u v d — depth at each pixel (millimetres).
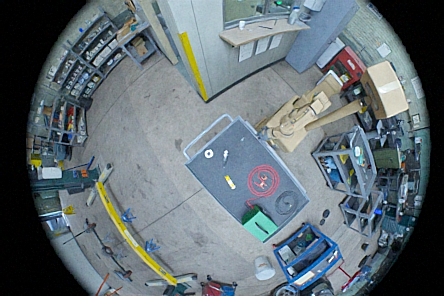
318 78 1801
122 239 1423
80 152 1633
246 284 1340
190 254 1448
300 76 1791
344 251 1331
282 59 1790
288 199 758
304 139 1658
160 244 1458
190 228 1513
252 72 1680
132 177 1591
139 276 1270
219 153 795
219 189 769
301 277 647
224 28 667
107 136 1673
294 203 749
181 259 1427
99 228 1409
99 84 1856
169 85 1762
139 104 1732
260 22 722
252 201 760
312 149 1641
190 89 1746
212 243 1483
